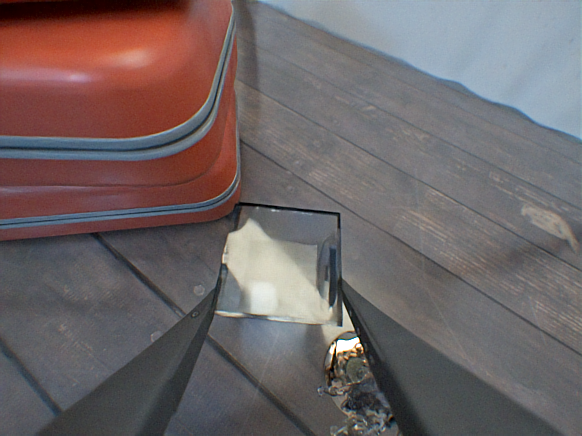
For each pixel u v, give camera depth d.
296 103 0.332
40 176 0.123
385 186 0.273
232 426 0.161
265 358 0.182
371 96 0.355
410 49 0.395
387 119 0.332
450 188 0.281
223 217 0.236
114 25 0.090
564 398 0.186
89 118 0.091
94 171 0.120
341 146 0.299
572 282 0.235
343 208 0.254
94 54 0.080
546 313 0.218
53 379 0.165
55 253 0.206
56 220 0.176
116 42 0.084
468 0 0.312
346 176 0.276
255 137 0.293
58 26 0.087
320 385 0.176
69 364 0.170
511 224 0.263
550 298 0.225
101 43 0.083
